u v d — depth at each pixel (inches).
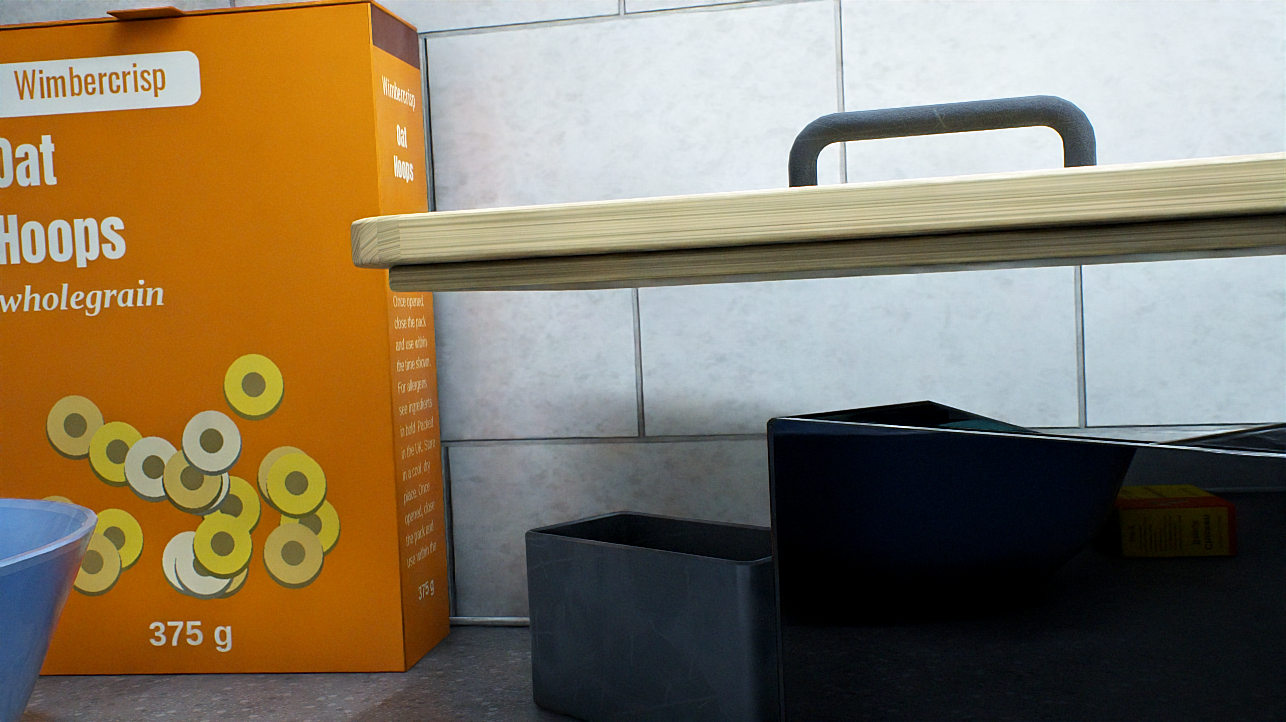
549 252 14.07
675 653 17.43
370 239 14.73
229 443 22.24
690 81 23.65
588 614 18.62
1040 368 22.57
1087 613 10.95
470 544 25.06
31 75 22.44
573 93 24.14
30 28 22.52
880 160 22.98
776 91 23.31
